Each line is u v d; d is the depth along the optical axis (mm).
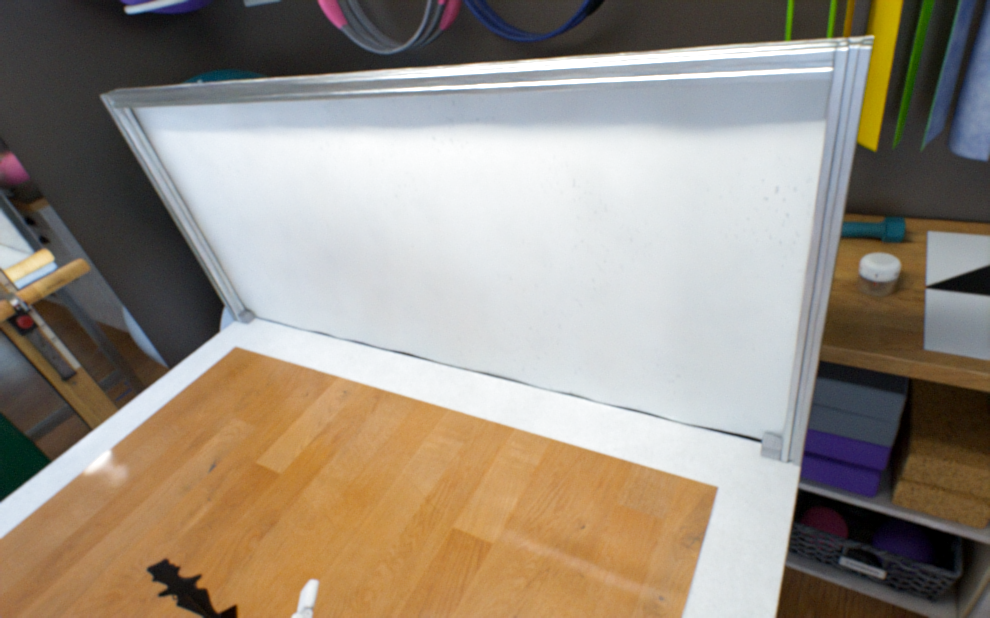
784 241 725
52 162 1681
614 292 912
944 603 1290
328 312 1378
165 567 777
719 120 678
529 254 950
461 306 1122
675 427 1005
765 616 737
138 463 1198
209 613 848
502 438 1060
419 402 1181
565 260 917
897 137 1029
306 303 1413
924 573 1290
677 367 938
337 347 1397
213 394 1339
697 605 763
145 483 1147
